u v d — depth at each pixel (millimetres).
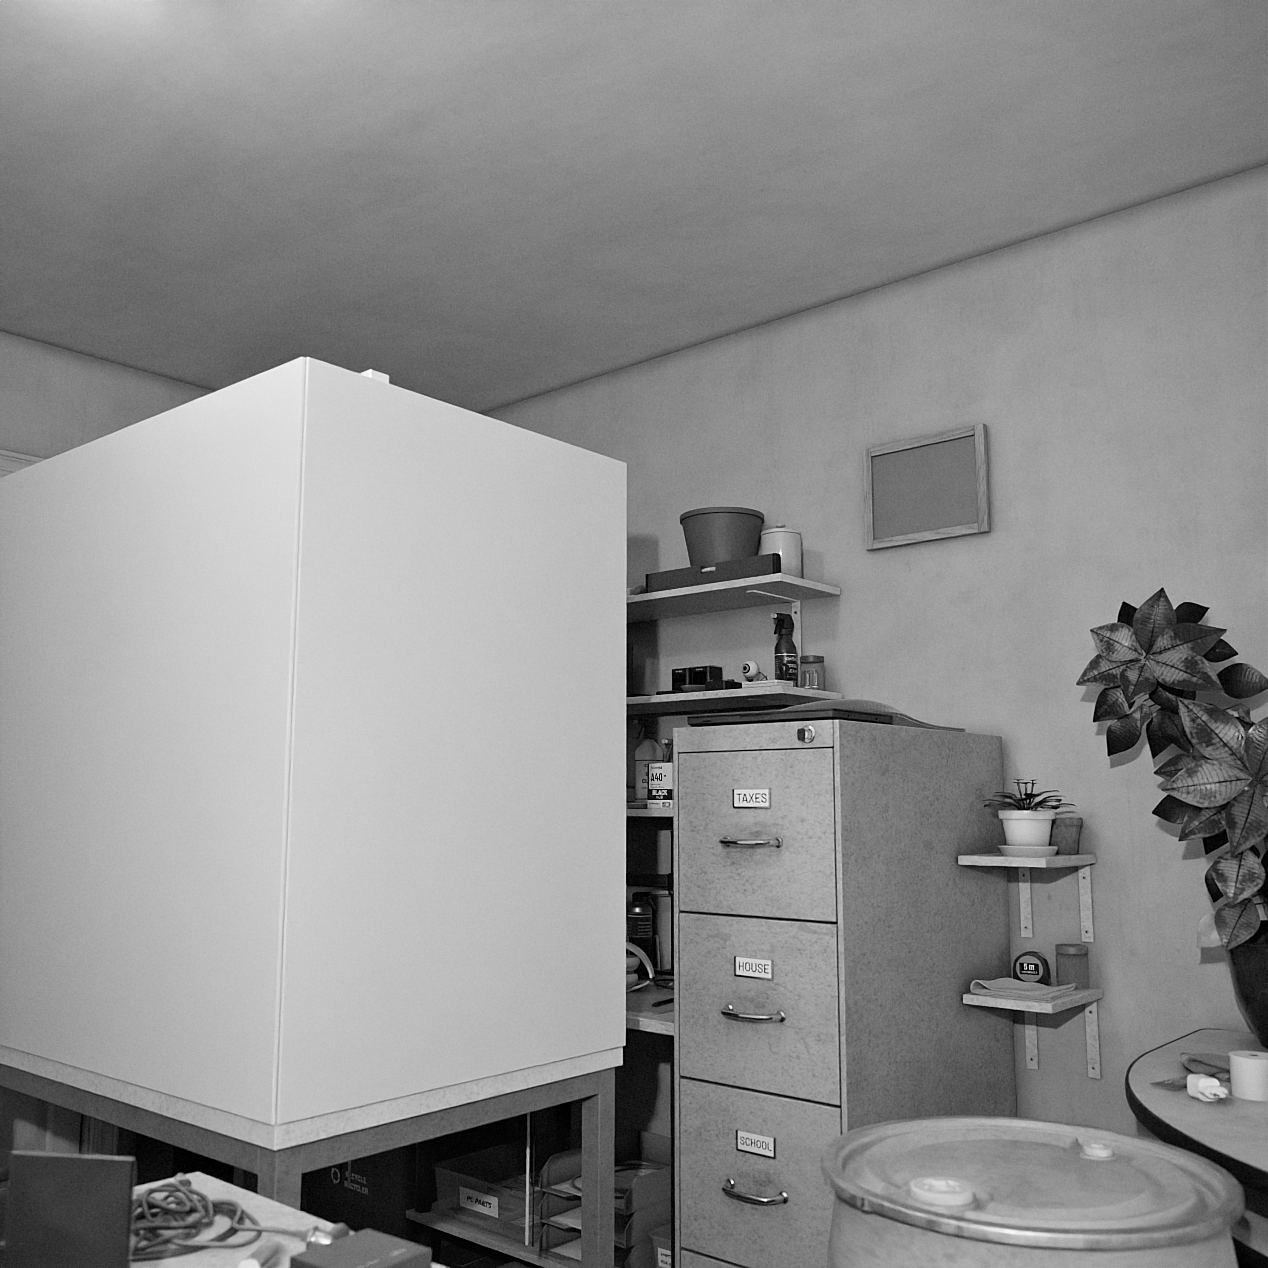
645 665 3368
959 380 2816
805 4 1935
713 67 2100
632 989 2776
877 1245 1290
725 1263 2180
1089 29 1996
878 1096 2128
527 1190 2307
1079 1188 1333
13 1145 3144
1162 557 2470
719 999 2247
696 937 2297
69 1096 1967
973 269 2822
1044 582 2630
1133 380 2547
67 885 2014
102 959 1913
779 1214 2115
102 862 1946
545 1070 1970
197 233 2712
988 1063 2453
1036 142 2335
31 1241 1120
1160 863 2411
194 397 3689
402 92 2175
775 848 2199
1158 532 2480
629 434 3501
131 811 1903
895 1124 1583
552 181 2484
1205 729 2168
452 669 1883
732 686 2886
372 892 1731
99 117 2256
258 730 1698
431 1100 1787
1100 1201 1289
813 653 3005
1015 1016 2573
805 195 2539
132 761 1917
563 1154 2716
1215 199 2473
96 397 3457
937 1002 2317
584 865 2074
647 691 3353
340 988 1675
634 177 2468
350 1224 3255
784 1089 2135
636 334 3288
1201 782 2126
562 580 2095
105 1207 1111
